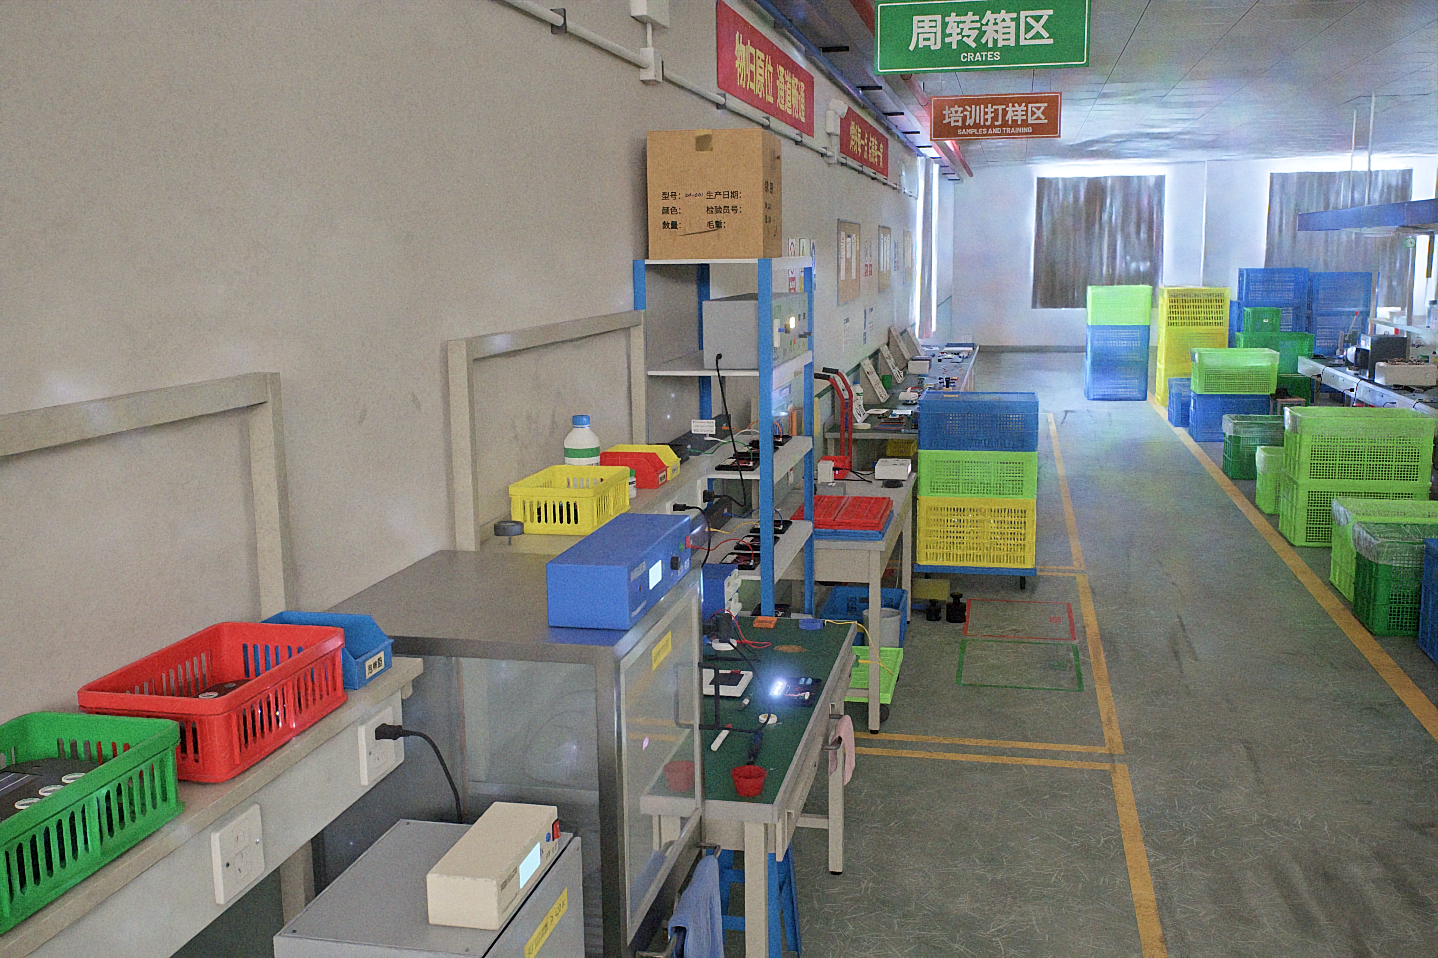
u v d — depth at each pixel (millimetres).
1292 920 3620
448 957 1541
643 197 3964
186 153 1784
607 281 3633
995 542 7068
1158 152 19893
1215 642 6155
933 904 3733
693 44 4527
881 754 4843
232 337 1898
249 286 1937
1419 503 7097
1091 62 10021
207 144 1830
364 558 2300
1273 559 7756
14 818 1178
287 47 2024
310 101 2093
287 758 1602
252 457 1921
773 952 3195
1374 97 12067
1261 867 3930
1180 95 12308
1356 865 3935
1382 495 7992
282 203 2019
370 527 2319
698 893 2267
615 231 3695
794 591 6600
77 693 1524
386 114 2344
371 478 2319
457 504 2628
